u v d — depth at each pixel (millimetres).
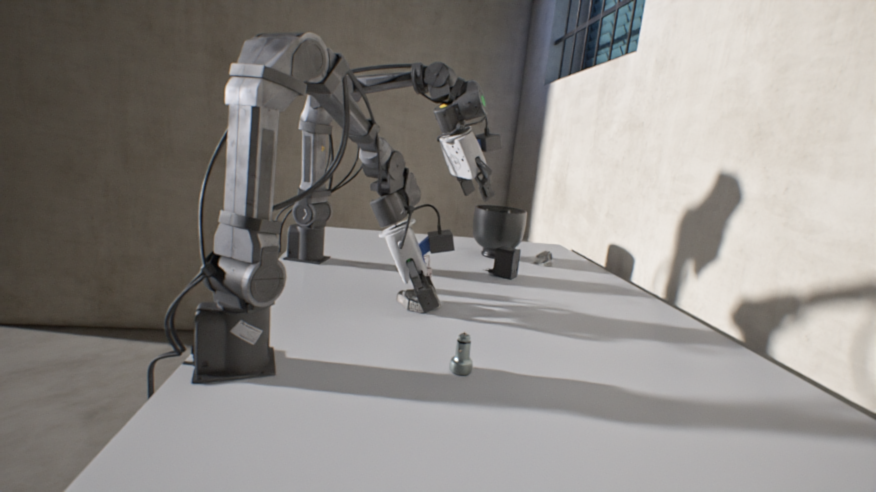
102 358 2109
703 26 1085
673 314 989
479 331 777
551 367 669
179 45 2194
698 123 1078
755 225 896
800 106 818
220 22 2201
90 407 1746
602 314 938
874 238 682
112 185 2276
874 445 550
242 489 380
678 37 1176
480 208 1407
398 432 478
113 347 2220
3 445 1503
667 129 1193
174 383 525
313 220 1065
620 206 1394
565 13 2090
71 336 2286
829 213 752
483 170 964
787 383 700
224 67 2244
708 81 1055
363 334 715
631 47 1727
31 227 2258
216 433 447
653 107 1262
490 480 422
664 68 1225
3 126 2151
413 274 777
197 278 535
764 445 526
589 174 1613
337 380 569
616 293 1110
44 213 2254
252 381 547
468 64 2421
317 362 610
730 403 617
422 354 667
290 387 542
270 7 2221
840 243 731
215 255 554
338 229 1547
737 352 806
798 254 802
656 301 1077
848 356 706
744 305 908
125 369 2037
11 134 2162
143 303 2416
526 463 451
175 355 567
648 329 877
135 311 2419
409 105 2418
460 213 2584
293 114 2338
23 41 2093
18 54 2101
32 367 1975
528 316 879
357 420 492
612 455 478
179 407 481
